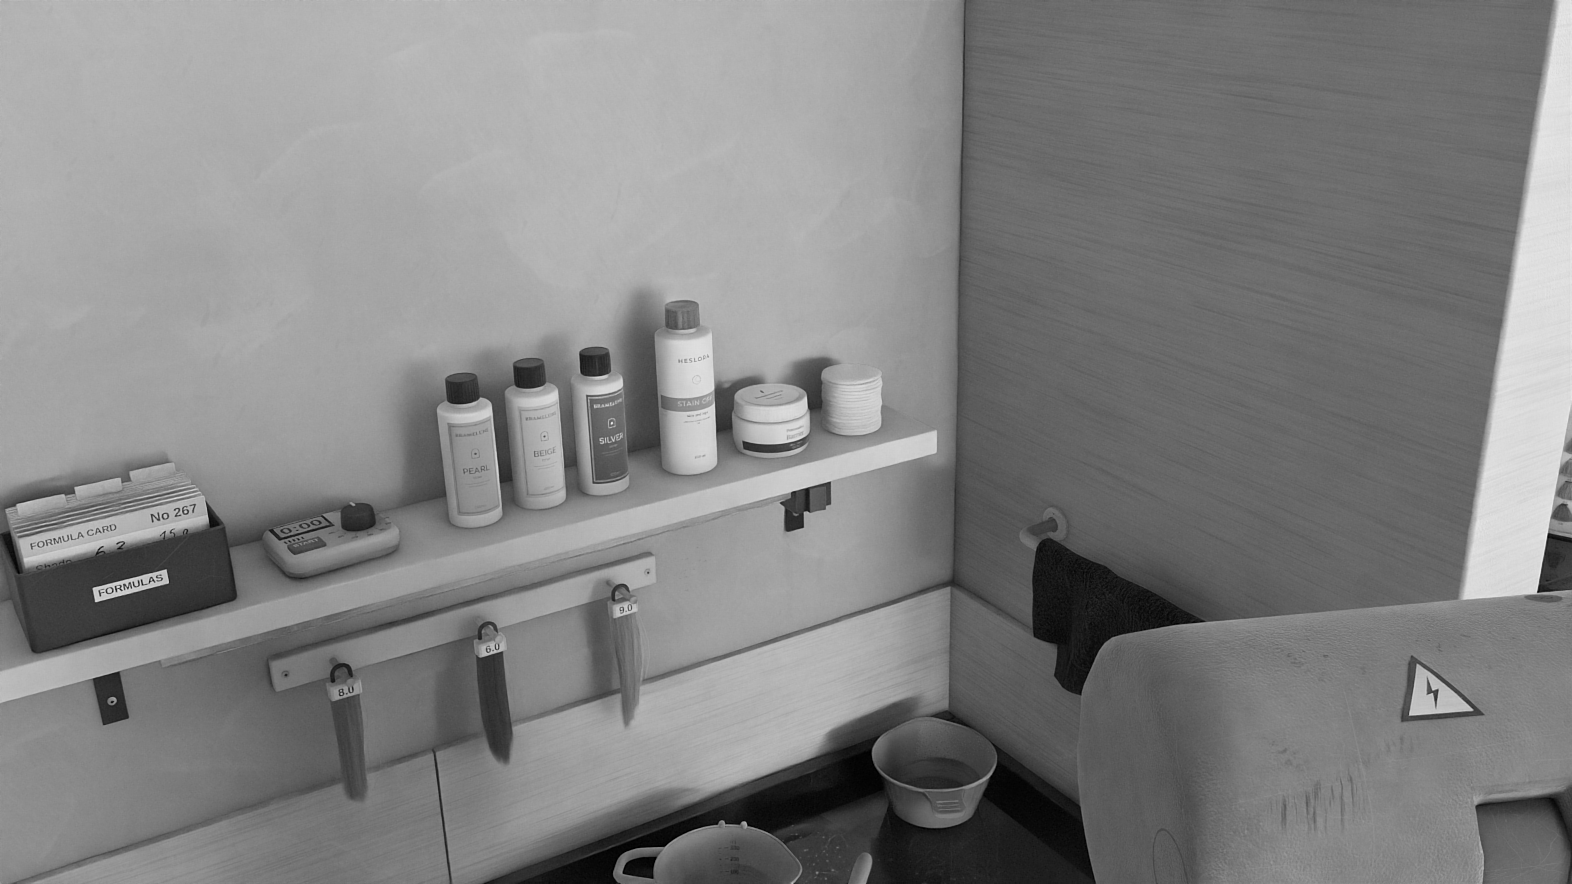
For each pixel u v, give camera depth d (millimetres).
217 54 1090
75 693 1175
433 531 1224
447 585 1196
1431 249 1052
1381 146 1069
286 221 1152
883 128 1423
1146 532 1366
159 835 1248
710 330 1303
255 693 1255
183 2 1068
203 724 1239
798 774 1577
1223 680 439
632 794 1491
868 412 1402
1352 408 1139
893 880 1457
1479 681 441
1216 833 416
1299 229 1146
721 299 1384
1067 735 1516
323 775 1312
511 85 1215
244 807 1281
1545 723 433
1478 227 1017
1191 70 1205
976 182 1470
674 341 1278
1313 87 1108
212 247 1129
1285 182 1148
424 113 1184
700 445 1315
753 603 1513
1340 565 1181
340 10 1127
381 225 1193
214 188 1117
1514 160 985
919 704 1671
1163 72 1231
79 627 1055
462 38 1182
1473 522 1071
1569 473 2109
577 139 1260
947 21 1425
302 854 1314
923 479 1586
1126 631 1327
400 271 1213
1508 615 467
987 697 1625
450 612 1317
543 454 1242
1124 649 468
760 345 1422
